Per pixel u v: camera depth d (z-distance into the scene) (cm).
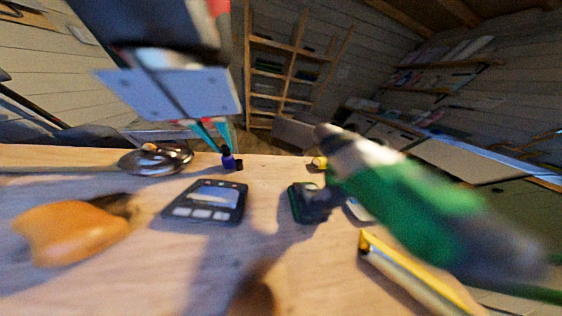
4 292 11.2
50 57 61.9
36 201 17.6
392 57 170.5
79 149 24.3
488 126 108.6
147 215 18.5
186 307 12.1
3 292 11.2
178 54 11.0
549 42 88.0
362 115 184.1
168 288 13.0
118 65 91.3
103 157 23.6
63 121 67.8
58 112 65.9
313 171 35.2
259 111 189.0
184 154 25.0
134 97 12.7
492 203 76.9
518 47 98.6
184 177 25.6
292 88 194.8
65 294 11.6
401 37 152.6
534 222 65.1
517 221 69.3
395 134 137.6
